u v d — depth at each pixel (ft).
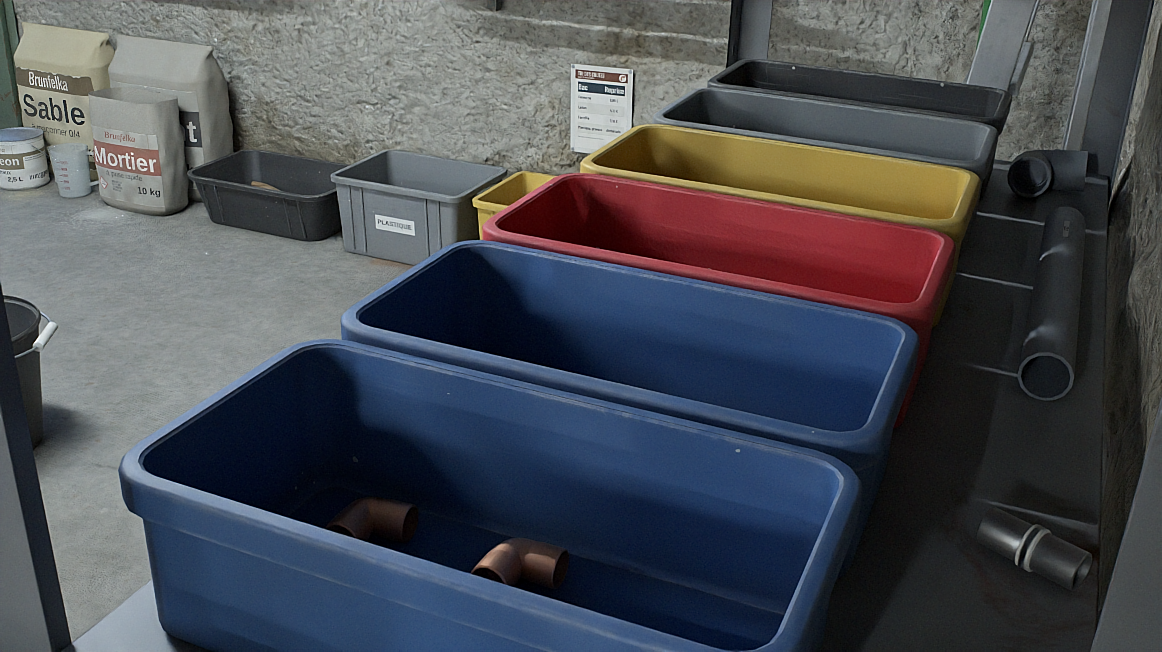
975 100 3.599
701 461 1.570
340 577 1.301
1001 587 1.684
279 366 1.697
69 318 8.845
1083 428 2.133
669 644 1.158
